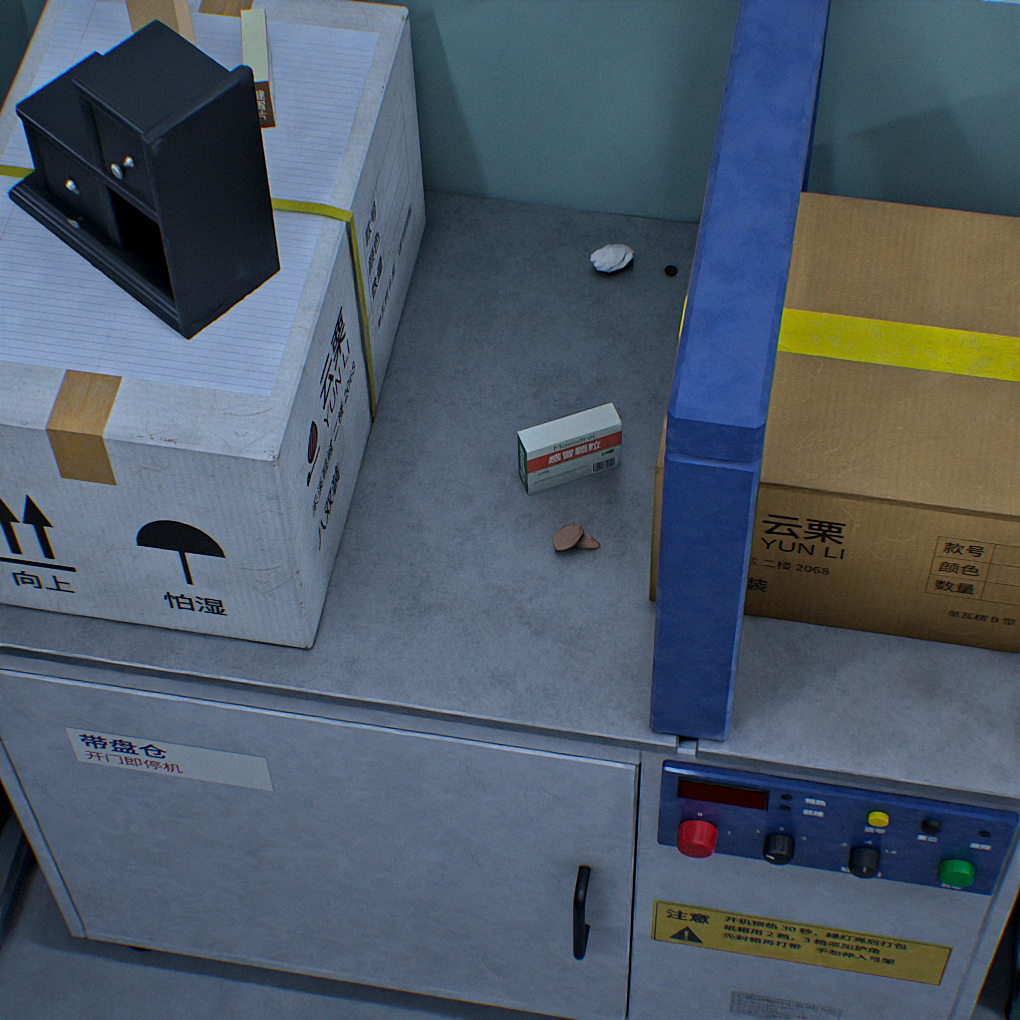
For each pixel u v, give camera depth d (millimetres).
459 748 2077
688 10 2101
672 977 2428
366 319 2060
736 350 1630
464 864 2284
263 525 1888
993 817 1979
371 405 2172
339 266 1941
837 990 2376
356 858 2320
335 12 2083
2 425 1834
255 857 2365
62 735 2208
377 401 2200
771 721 1998
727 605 1798
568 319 2258
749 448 1619
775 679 2021
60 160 1876
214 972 2720
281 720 2096
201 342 1869
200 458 1821
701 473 1655
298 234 1932
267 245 1873
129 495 1887
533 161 2309
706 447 1628
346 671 2037
